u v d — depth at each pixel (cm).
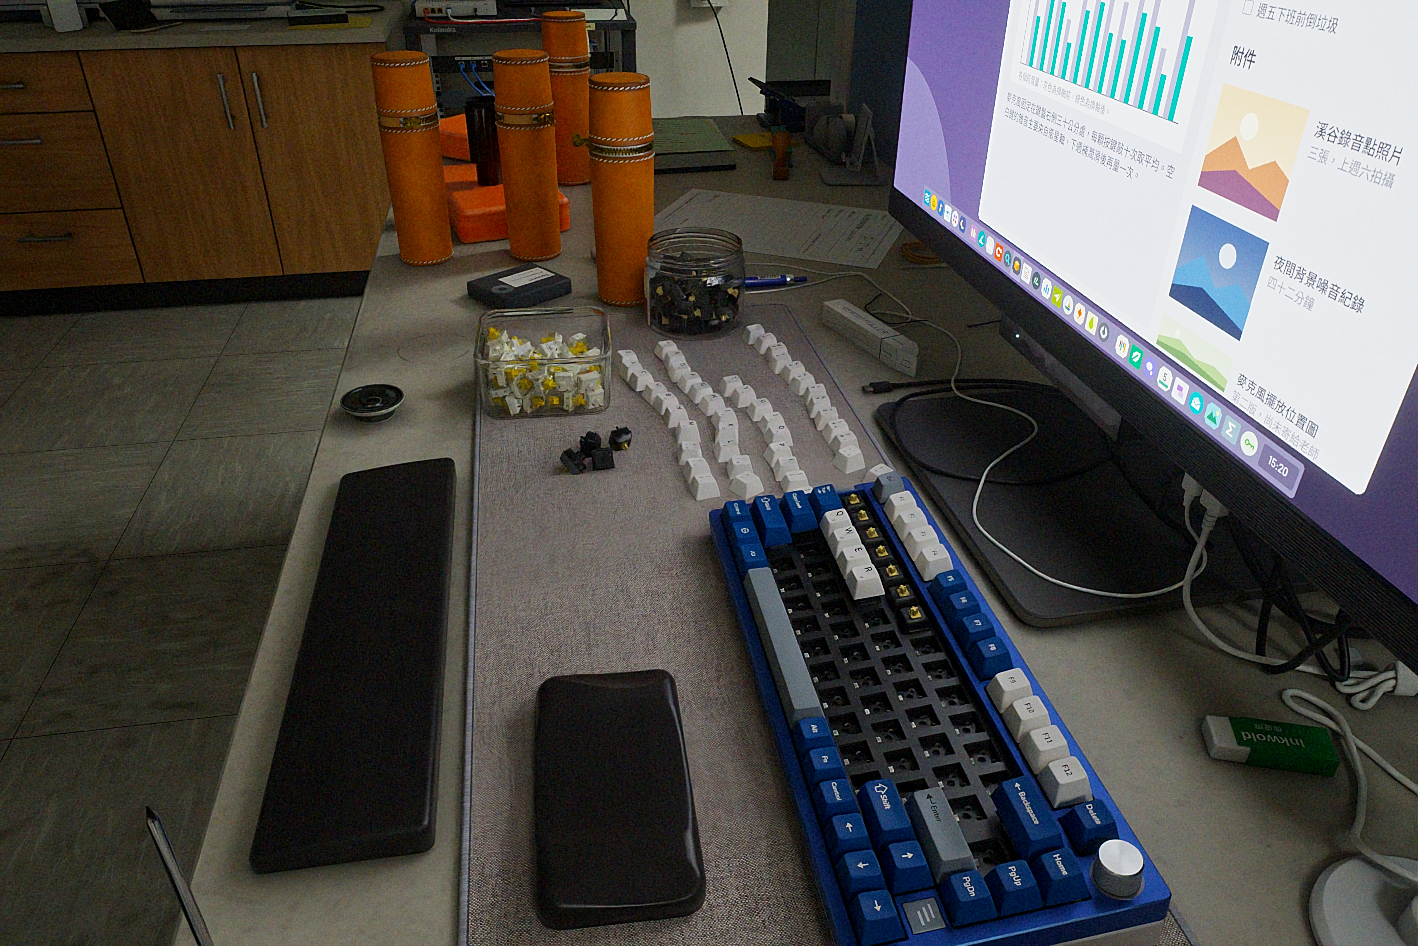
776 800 47.7
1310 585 60.9
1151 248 53.8
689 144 154.6
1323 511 43.7
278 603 60.4
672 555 64.3
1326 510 43.5
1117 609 58.7
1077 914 39.3
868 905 39.4
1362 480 41.5
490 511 68.4
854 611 56.6
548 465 73.6
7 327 276.7
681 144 154.5
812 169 143.9
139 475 211.5
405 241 108.1
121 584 180.0
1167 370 53.4
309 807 45.7
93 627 170.0
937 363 89.4
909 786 46.6
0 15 263.8
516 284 100.3
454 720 52.4
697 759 49.8
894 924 39.0
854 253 113.6
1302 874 44.6
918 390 84.9
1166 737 51.6
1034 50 63.4
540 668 55.3
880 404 82.7
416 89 100.2
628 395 83.1
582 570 62.9
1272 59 44.0
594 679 52.4
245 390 245.0
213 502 202.9
